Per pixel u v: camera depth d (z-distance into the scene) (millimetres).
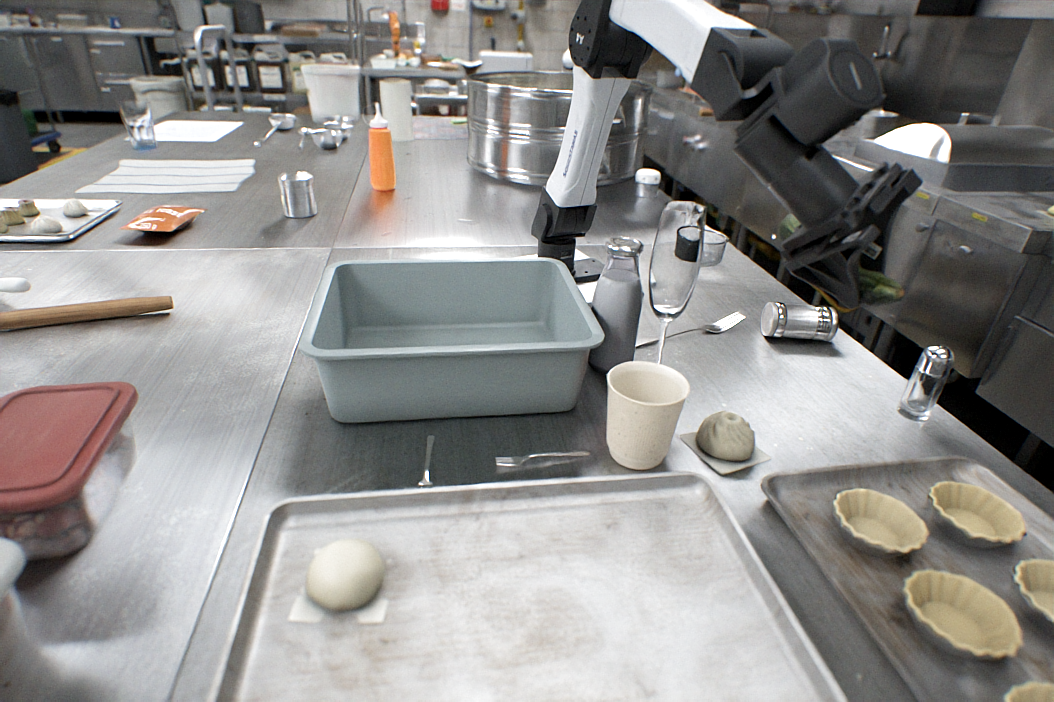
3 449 488
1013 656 446
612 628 453
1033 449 1719
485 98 1561
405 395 651
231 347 800
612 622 458
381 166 1459
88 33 5801
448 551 511
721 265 1138
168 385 717
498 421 681
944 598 480
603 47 730
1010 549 538
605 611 466
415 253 1129
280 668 416
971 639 452
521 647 437
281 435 643
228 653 405
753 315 951
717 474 616
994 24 2400
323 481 585
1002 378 1585
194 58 4208
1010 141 1942
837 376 797
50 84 5976
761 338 883
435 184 1570
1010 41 2338
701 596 481
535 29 6955
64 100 6061
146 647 429
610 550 519
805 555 527
